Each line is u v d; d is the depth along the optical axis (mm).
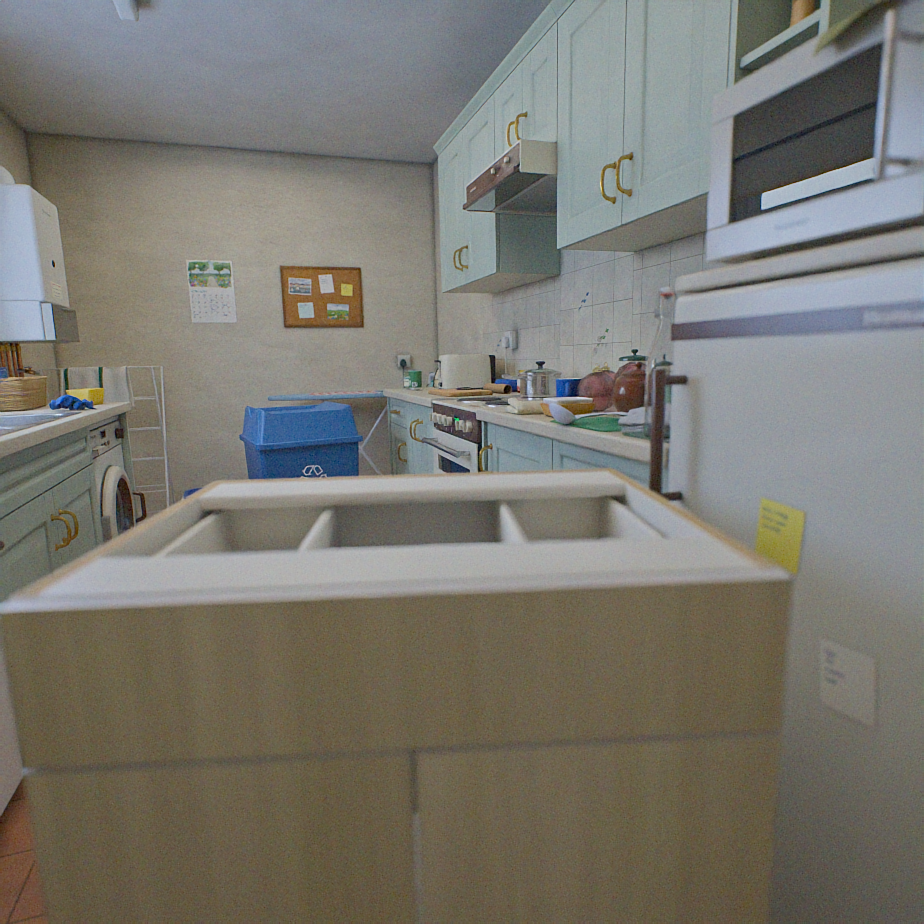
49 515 1789
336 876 563
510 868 571
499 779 554
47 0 2296
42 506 1739
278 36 2587
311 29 2539
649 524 837
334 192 4156
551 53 1976
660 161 1506
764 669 549
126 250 3826
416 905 572
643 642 538
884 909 743
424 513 1030
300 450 2885
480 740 546
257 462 2913
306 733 537
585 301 2469
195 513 890
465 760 549
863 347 714
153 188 3820
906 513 681
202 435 4133
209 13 2406
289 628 519
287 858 557
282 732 535
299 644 522
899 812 715
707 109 1339
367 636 524
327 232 4182
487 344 3547
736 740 560
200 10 2384
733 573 547
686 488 1034
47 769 530
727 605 536
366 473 4529
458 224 2983
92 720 524
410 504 1027
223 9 2381
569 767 556
